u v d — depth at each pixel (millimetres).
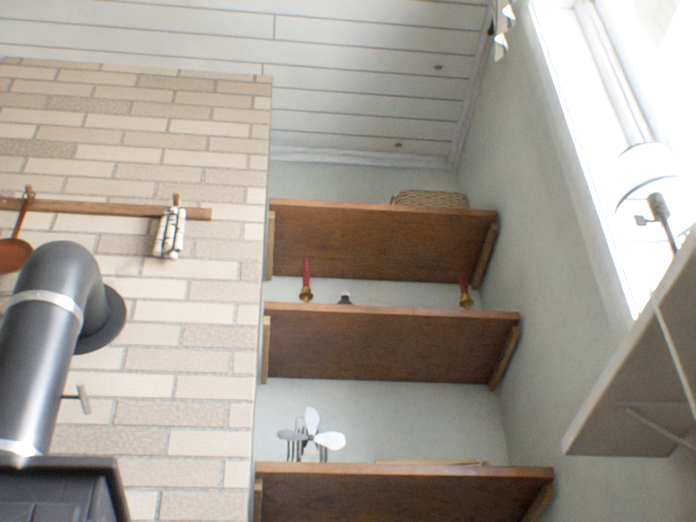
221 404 1857
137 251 2139
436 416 2313
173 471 1733
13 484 1128
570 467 1794
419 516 1985
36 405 1479
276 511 1931
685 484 1303
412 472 1815
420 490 1874
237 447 1789
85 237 2151
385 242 2489
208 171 2381
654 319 1057
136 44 2629
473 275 2621
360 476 1807
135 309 2010
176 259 2098
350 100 2835
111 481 1172
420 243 2499
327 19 2586
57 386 1545
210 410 1843
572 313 1825
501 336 2215
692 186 1307
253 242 2210
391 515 1974
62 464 1137
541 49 2094
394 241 2487
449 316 2137
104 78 2620
